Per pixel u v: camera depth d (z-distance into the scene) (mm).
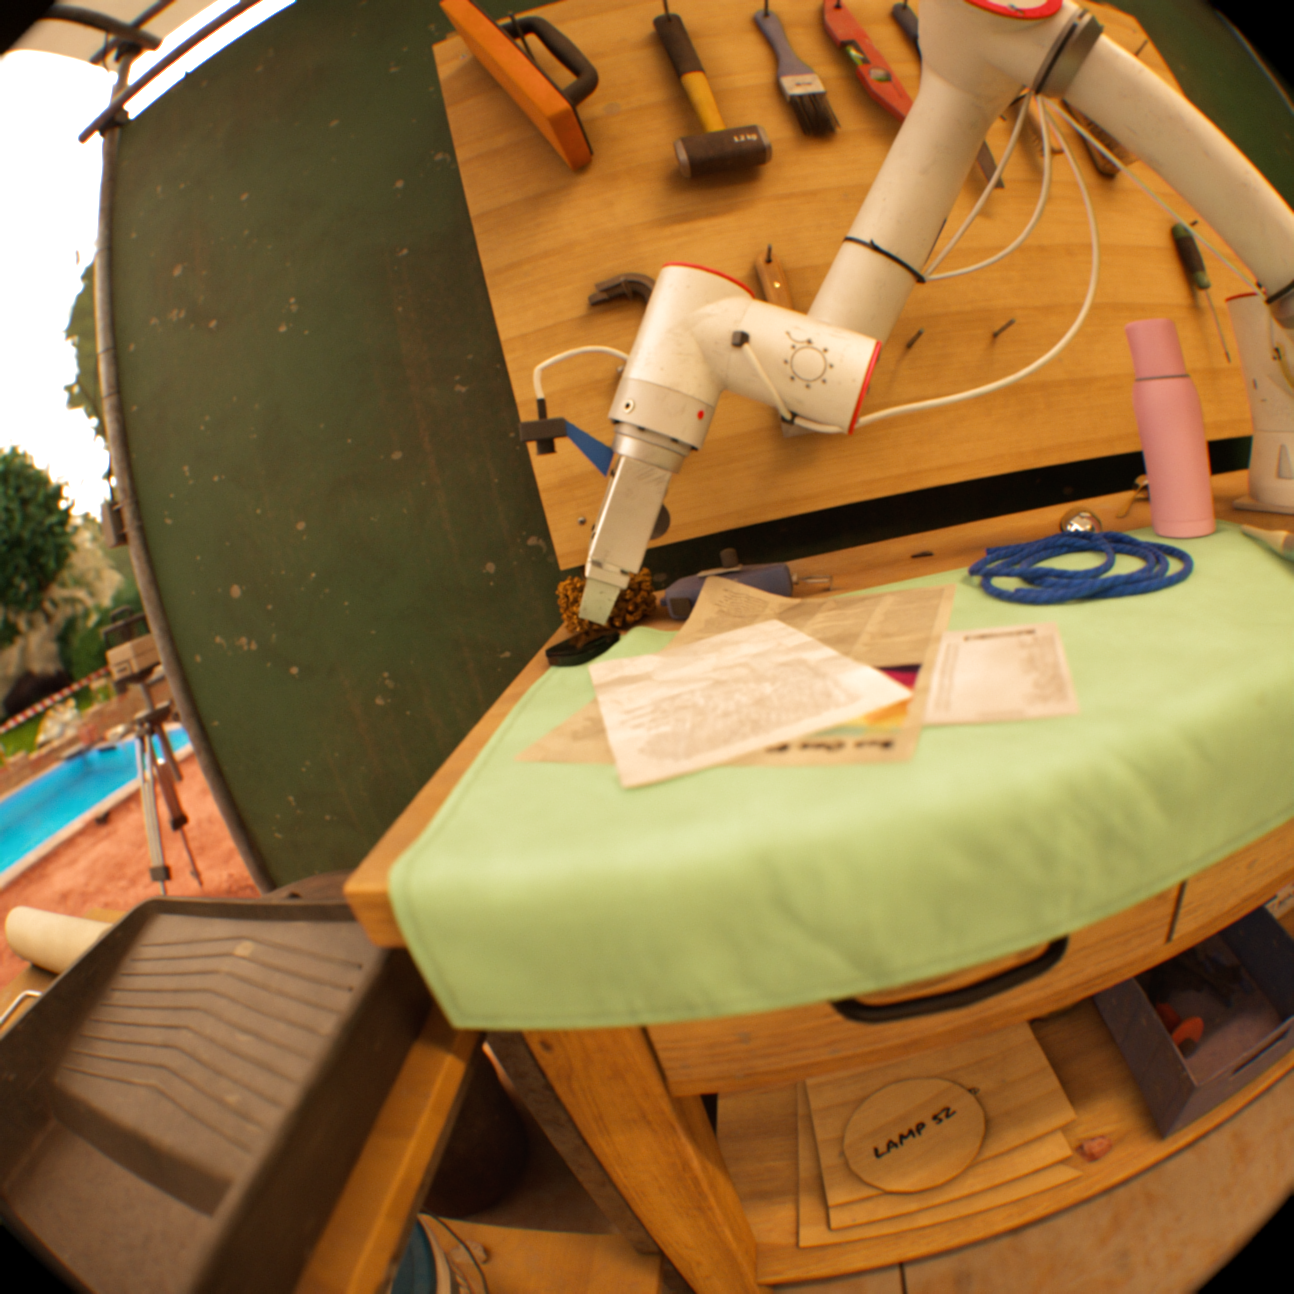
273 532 937
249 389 878
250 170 769
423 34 685
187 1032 252
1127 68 211
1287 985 400
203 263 822
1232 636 231
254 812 1089
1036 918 212
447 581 929
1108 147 482
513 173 643
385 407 869
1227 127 497
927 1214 457
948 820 211
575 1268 483
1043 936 214
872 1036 303
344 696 997
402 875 254
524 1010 252
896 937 221
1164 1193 382
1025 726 237
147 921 357
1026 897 210
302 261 815
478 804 315
